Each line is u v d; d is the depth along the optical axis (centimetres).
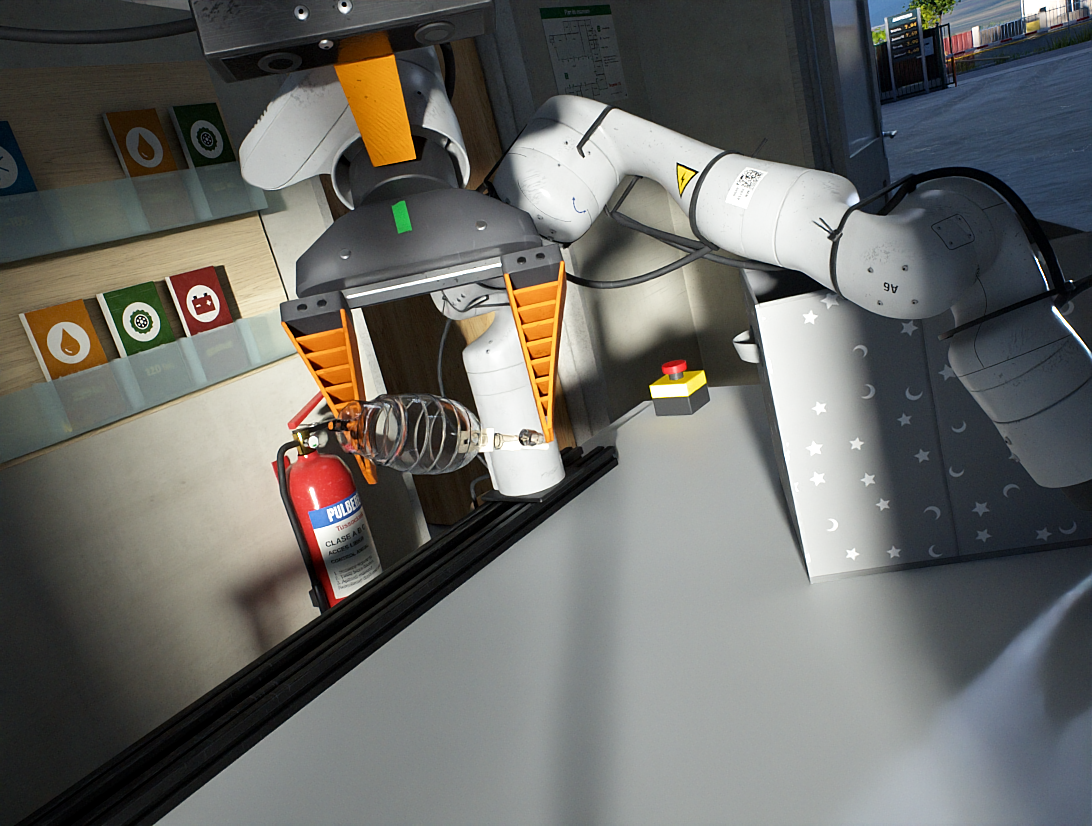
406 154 49.2
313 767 83.6
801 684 77.8
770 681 79.1
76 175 176.7
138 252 184.8
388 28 42.0
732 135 332.0
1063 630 77.4
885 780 65.8
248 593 200.7
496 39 288.3
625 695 81.9
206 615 193.0
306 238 217.0
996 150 1149.4
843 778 66.8
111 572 178.4
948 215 60.4
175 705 187.4
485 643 96.6
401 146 48.7
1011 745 66.5
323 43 41.8
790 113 319.2
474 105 295.3
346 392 46.4
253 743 89.1
